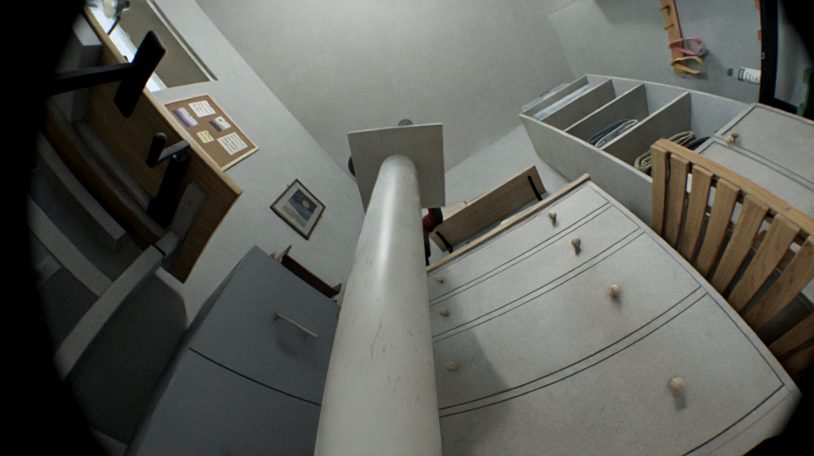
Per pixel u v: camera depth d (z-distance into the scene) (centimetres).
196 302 71.0
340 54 187.0
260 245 117.7
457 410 47.9
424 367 17.6
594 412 31.9
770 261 18.3
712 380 21.3
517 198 149.9
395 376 15.4
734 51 51.0
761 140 35.6
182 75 104.5
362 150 56.0
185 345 33.9
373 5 164.8
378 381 14.7
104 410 21.8
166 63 92.5
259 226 123.1
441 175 61.9
